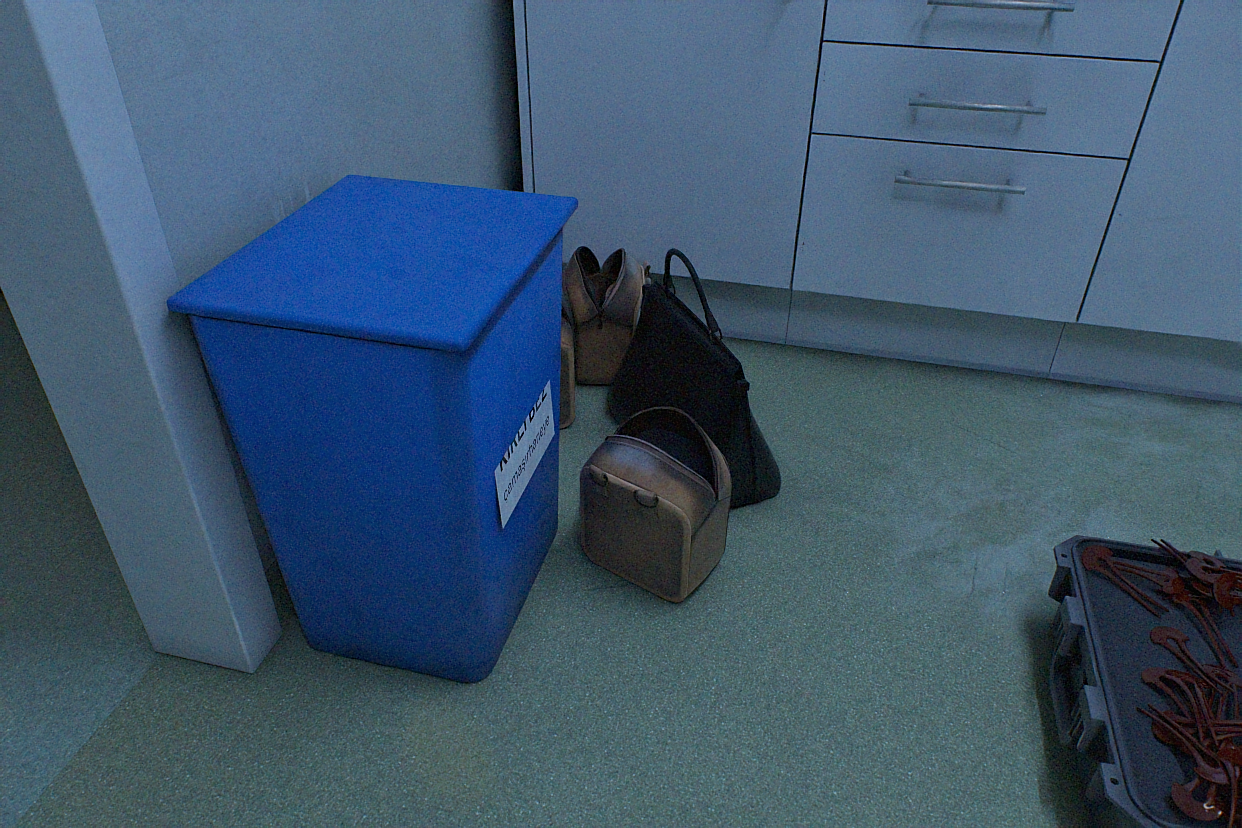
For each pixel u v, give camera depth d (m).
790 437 1.541
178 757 1.024
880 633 1.182
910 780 1.006
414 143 1.356
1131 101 1.360
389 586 1.033
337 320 0.825
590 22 1.493
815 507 1.390
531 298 1.005
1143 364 1.644
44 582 1.248
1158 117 1.363
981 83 1.397
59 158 0.757
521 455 1.066
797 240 1.658
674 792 0.992
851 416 1.594
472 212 1.038
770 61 1.456
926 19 1.368
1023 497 1.413
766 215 1.599
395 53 1.262
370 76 1.206
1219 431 1.564
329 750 1.033
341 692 1.099
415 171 1.373
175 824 0.958
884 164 1.501
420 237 0.979
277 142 1.030
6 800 0.979
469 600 1.020
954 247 1.547
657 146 1.580
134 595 1.088
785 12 1.411
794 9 1.406
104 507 1.007
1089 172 1.429
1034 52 1.356
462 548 0.969
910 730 1.060
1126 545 1.129
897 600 1.231
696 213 1.630
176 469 0.940
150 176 0.849
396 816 0.967
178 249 0.899
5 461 1.472
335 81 1.127
